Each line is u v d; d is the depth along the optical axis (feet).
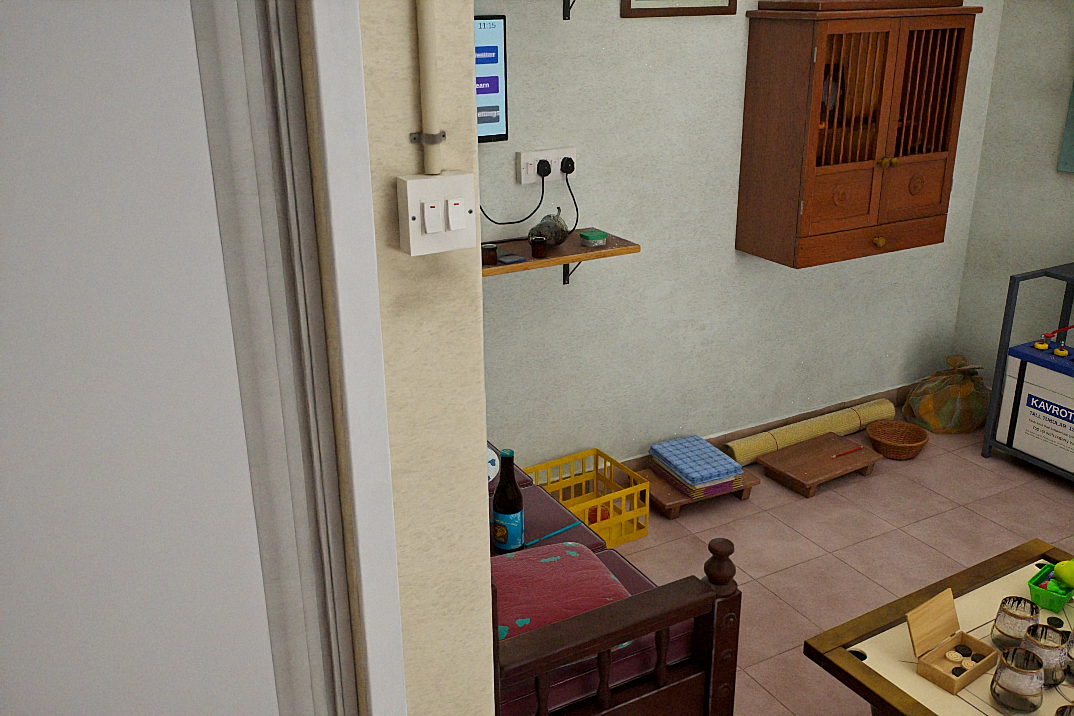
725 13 10.432
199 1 3.417
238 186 3.652
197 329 3.766
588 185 10.337
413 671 4.515
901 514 11.119
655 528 10.875
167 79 3.453
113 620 3.956
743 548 10.478
